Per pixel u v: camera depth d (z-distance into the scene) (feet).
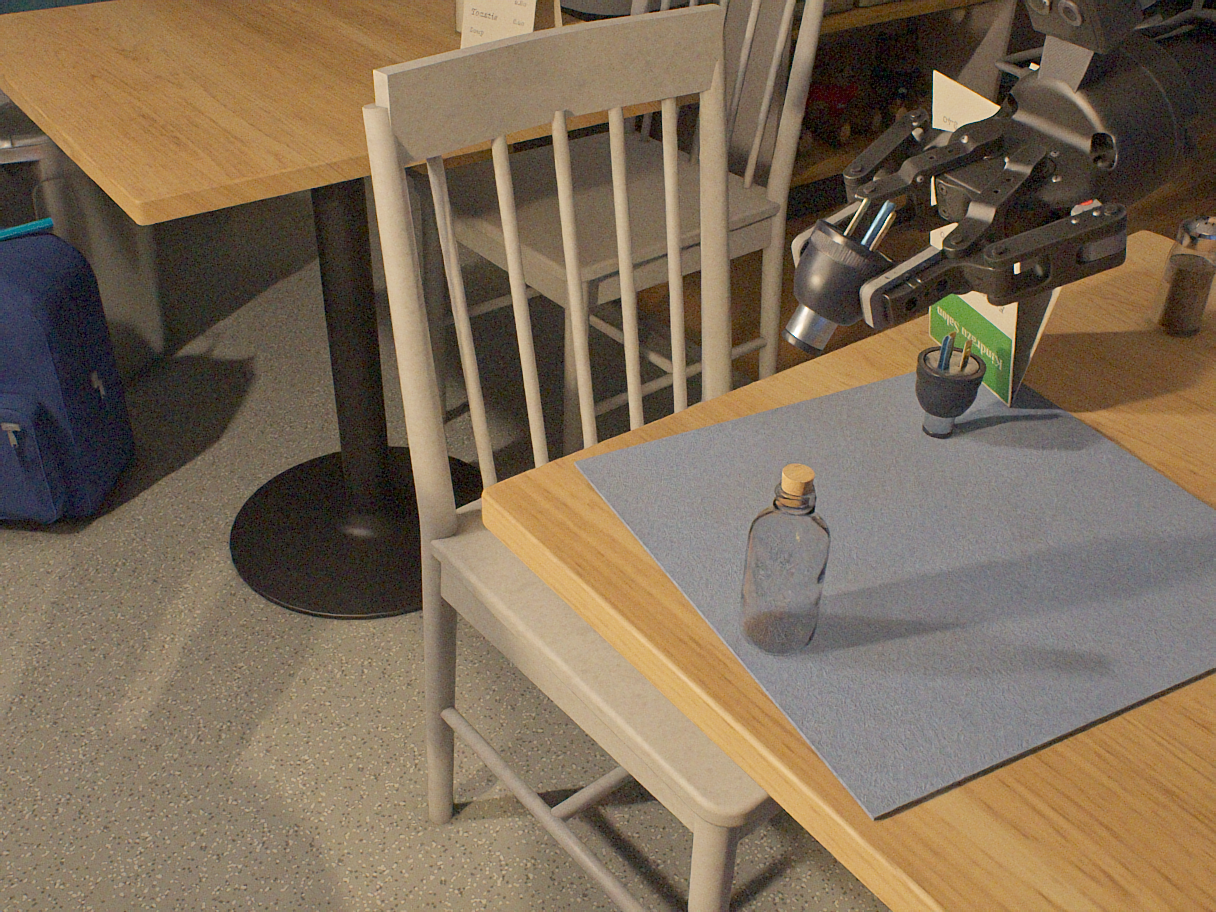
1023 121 1.786
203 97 4.265
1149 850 1.687
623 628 2.052
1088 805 1.750
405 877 4.442
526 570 3.605
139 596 5.685
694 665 1.967
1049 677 1.956
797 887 4.453
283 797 4.731
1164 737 1.864
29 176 6.303
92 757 4.871
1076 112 1.687
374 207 9.596
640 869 4.499
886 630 2.039
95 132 3.943
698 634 2.029
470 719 5.098
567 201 3.656
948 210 1.773
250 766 4.855
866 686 1.928
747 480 2.393
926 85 10.508
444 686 4.147
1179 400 2.711
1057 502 2.360
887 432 2.553
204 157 3.785
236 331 7.847
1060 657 1.996
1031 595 2.125
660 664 1.988
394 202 3.221
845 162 9.616
